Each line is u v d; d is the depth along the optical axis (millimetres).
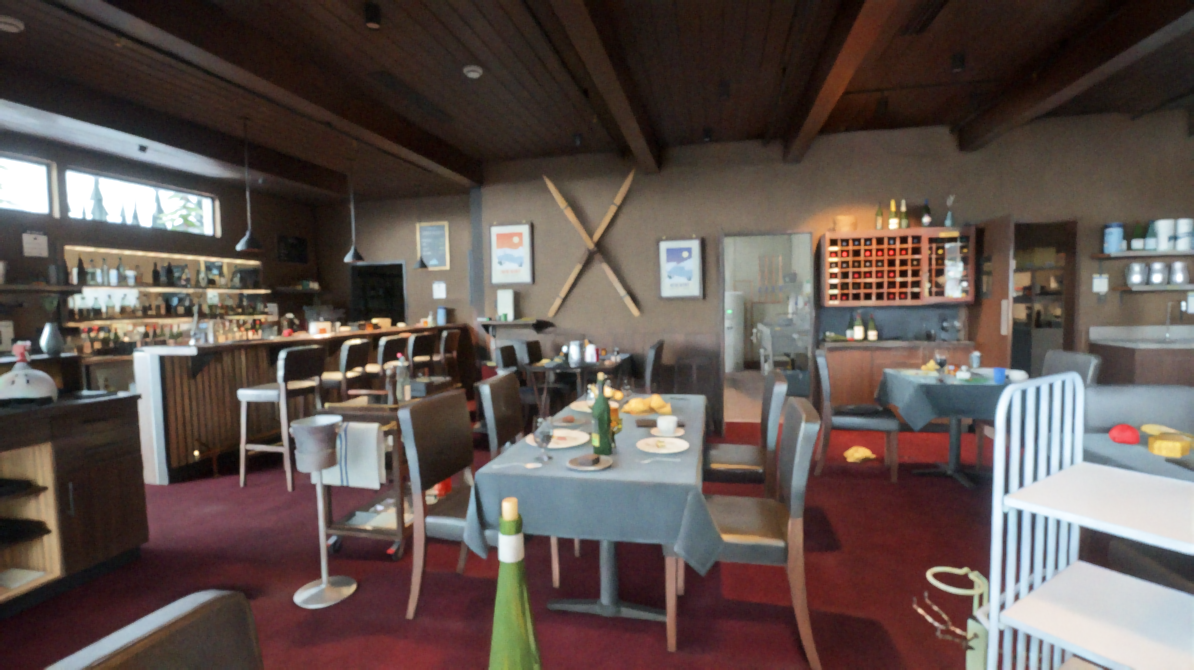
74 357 2866
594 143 5766
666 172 5962
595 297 6227
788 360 10308
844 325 5632
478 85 4172
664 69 3996
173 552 2944
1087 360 3540
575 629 2191
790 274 9128
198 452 4156
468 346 8362
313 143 5525
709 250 5909
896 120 5179
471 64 3803
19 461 2479
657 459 2012
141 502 2819
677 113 4893
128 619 2297
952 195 5345
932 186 5380
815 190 5629
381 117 4501
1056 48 3682
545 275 6346
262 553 2922
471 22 3234
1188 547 871
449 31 3334
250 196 7602
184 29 2800
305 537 3122
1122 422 2304
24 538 2355
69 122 3929
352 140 5462
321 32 3300
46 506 2456
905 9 3167
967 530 3021
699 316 5975
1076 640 1023
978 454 4016
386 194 8120
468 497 2406
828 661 1956
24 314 5042
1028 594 1187
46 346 2794
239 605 784
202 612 734
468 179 6106
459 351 8401
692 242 5934
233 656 757
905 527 3086
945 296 5126
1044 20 3301
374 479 2692
